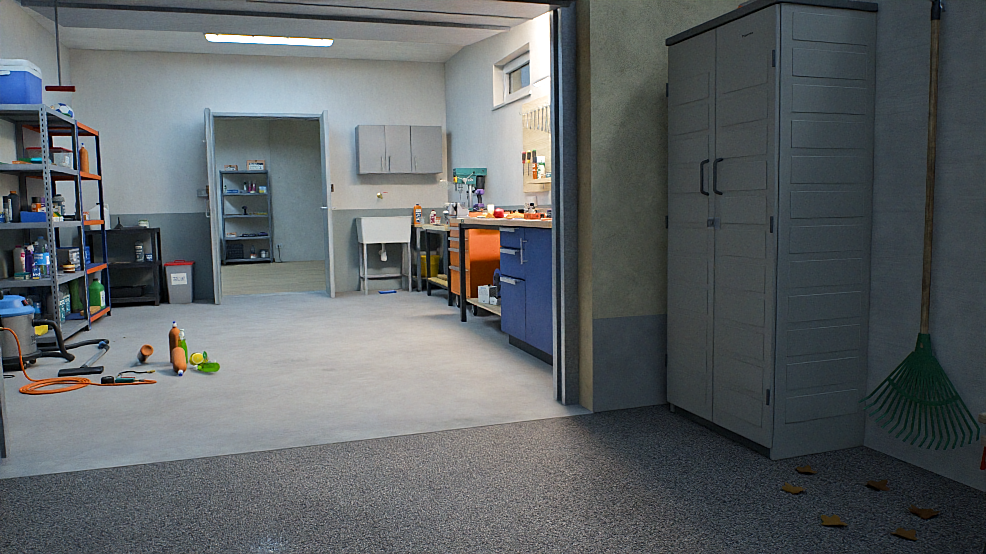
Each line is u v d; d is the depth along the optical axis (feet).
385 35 13.915
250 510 7.571
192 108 25.954
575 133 11.051
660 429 10.076
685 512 7.321
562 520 7.204
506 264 16.144
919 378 8.182
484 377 13.414
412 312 22.096
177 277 25.193
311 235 46.534
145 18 11.964
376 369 14.259
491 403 11.613
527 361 14.737
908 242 8.400
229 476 8.566
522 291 15.226
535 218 14.642
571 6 10.852
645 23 10.718
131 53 25.172
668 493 7.820
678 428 10.101
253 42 23.352
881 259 8.792
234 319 21.318
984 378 7.546
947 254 7.911
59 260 19.628
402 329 18.985
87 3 10.557
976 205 7.547
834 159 8.619
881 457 8.732
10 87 16.410
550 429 10.188
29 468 8.874
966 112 7.600
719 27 9.227
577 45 10.888
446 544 6.733
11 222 16.655
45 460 9.185
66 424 10.786
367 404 11.688
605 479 8.269
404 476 8.488
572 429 10.167
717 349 9.619
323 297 26.388
